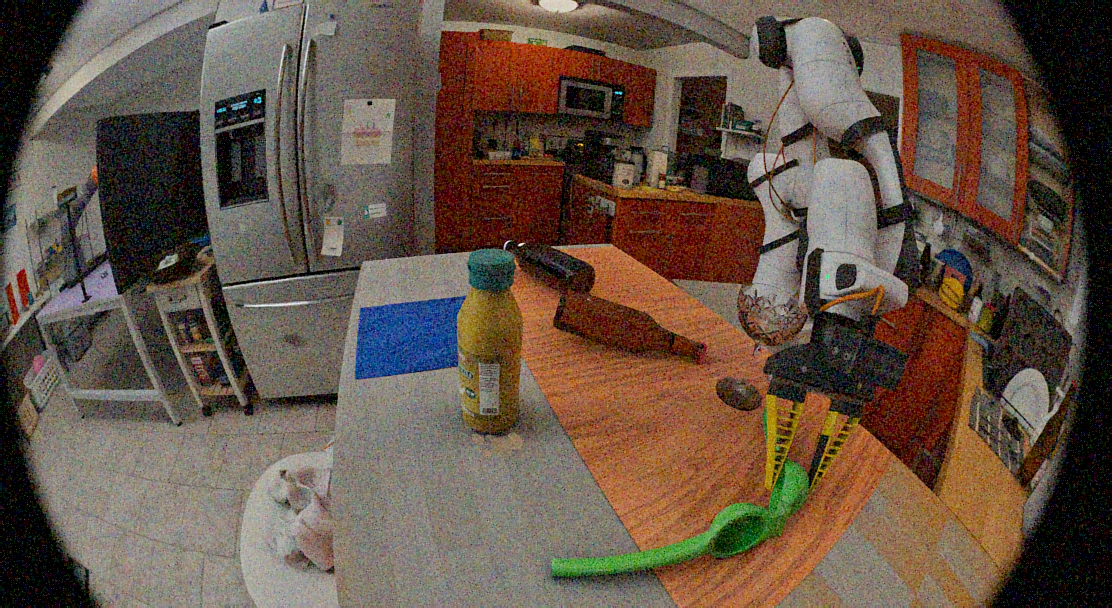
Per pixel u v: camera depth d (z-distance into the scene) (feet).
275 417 4.429
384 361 1.491
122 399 2.686
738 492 0.948
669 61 10.736
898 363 0.567
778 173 2.041
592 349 1.709
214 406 4.182
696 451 1.133
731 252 8.262
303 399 4.827
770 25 1.229
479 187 10.412
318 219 3.760
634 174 7.164
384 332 1.696
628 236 6.971
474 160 10.017
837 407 0.812
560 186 11.329
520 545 0.811
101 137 1.379
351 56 3.065
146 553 1.278
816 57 0.965
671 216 7.126
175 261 3.010
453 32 8.035
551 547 0.810
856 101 0.896
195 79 6.208
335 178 3.646
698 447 1.150
